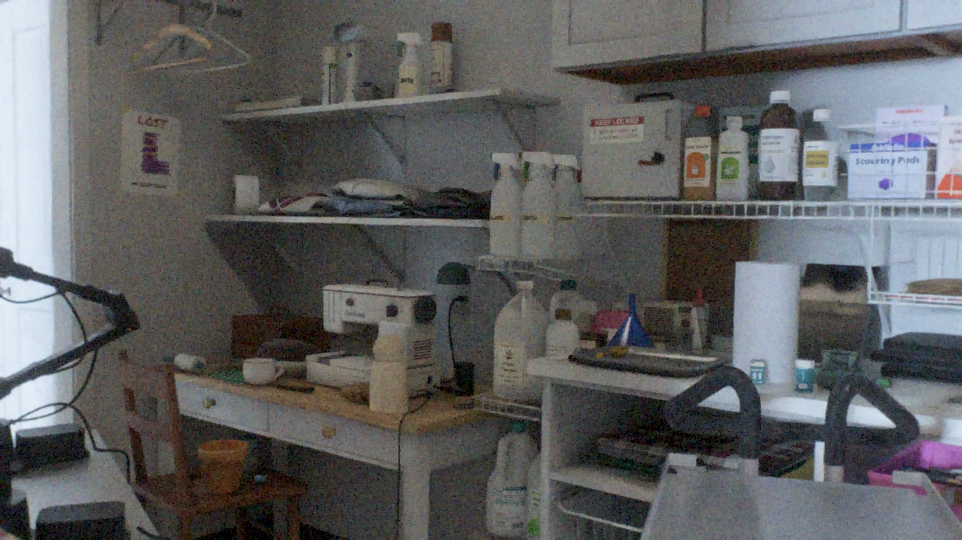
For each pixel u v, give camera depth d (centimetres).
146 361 318.7
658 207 251.9
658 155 220.0
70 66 292.8
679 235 247.2
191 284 330.3
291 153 342.9
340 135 331.9
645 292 255.5
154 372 257.8
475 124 291.8
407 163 311.3
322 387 280.8
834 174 196.4
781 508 116.2
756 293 183.9
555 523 211.9
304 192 345.9
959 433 151.8
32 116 340.1
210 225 334.9
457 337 300.2
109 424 309.7
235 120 331.1
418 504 238.9
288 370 294.9
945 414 156.0
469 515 300.1
